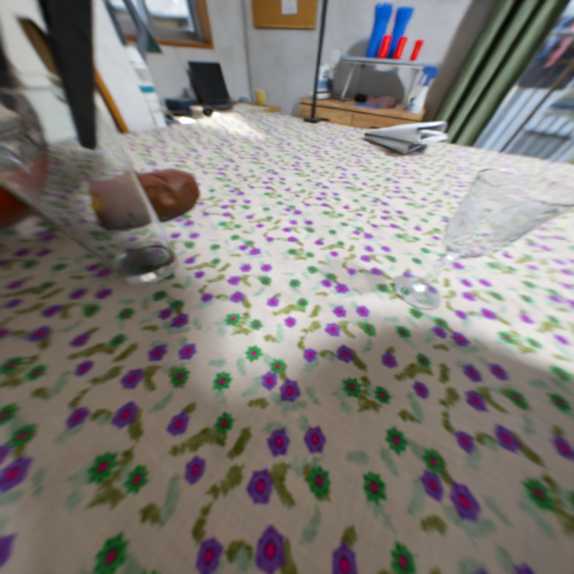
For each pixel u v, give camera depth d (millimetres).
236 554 97
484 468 122
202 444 123
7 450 117
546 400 150
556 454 129
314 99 714
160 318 179
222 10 1362
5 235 243
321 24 580
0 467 112
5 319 171
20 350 155
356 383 151
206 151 484
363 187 390
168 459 118
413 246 270
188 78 1365
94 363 151
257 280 215
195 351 161
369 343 173
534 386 156
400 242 275
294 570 95
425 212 336
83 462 115
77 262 220
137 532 100
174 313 183
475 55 991
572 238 304
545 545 104
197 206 311
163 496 108
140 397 138
